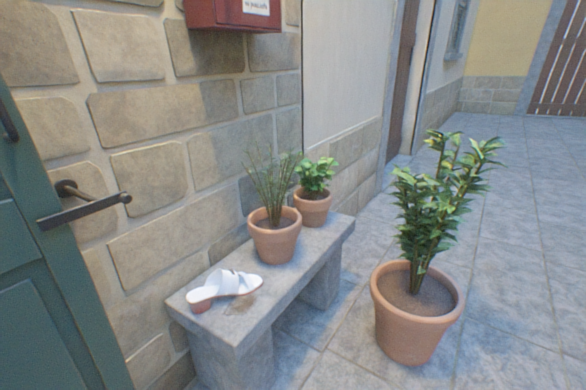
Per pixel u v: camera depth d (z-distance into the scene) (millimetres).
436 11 2858
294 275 999
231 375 935
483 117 5623
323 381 1119
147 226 810
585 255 1799
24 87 548
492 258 1775
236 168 1049
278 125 1204
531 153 3588
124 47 657
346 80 1613
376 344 1259
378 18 1783
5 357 512
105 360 650
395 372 1148
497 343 1260
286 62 1148
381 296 1084
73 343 598
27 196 473
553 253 1817
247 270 1025
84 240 684
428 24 2930
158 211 833
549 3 4951
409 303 1095
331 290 1415
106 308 772
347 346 1253
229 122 981
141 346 892
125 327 827
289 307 1450
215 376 1011
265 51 1035
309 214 1221
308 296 1435
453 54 3962
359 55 1679
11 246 474
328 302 1419
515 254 1808
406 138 3458
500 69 5561
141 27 678
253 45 983
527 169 3107
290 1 1087
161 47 734
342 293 1531
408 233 1083
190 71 808
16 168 455
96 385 661
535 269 1684
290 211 1088
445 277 1177
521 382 1118
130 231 776
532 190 2639
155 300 889
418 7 2898
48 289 538
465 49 5346
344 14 1431
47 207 496
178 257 924
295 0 1109
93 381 653
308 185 1198
